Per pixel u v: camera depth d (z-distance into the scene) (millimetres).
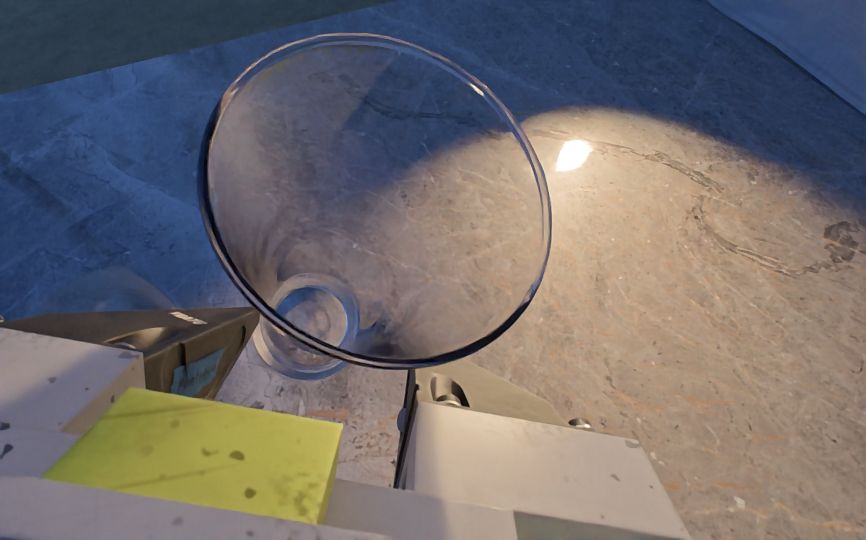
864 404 300
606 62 523
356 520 59
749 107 463
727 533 267
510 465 73
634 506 70
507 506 66
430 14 610
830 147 425
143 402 57
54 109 557
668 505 72
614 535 67
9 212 463
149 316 112
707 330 336
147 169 483
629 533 66
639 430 302
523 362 334
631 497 72
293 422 58
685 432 299
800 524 266
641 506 71
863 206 386
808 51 481
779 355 322
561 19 579
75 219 451
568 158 444
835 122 442
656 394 314
